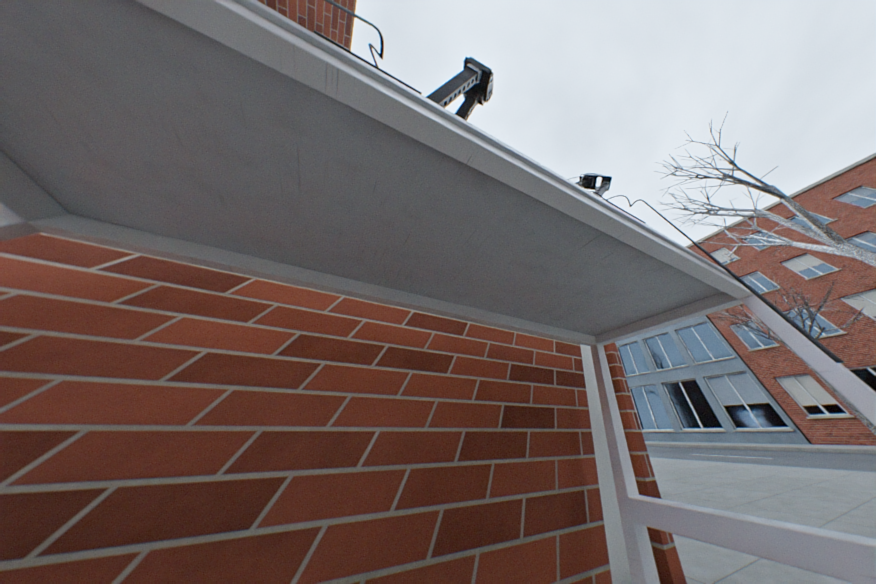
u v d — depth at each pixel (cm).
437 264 55.8
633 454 81.3
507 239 48.7
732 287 57.2
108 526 30.5
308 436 44.9
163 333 45.2
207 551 32.4
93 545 29.2
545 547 50.5
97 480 32.2
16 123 30.4
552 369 88.4
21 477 30.0
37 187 37.8
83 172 36.1
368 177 36.9
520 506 53.4
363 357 59.5
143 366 41.2
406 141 32.3
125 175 36.5
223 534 33.9
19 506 28.8
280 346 52.7
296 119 30.0
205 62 25.4
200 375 43.7
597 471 72.8
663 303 72.8
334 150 33.3
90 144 32.6
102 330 41.8
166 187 38.3
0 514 28.0
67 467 31.8
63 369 37.1
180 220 44.2
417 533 43.0
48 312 40.3
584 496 61.7
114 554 29.5
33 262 43.5
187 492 34.8
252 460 39.7
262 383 47.0
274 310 57.2
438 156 34.1
